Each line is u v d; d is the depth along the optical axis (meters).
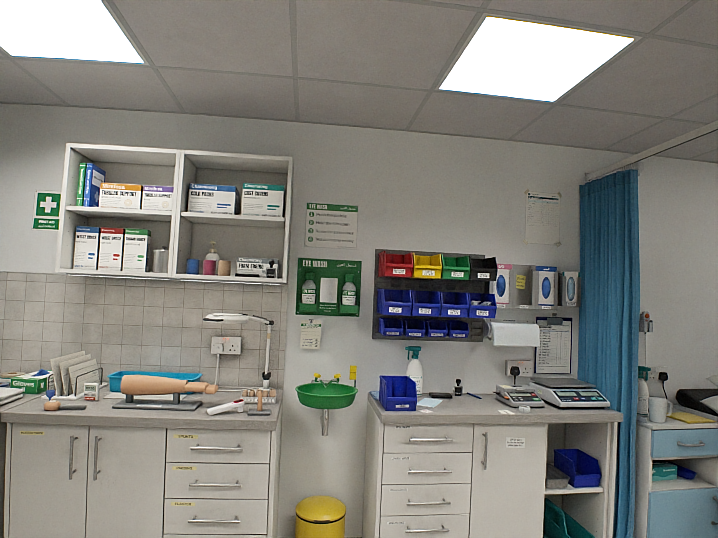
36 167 2.275
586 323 2.486
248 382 2.342
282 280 2.130
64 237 2.041
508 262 2.552
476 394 2.462
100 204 2.117
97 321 2.267
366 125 2.463
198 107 2.293
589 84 1.862
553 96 1.994
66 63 1.844
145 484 1.739
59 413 1.690
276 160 2.165
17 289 2.227
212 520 1.724
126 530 1.721
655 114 2.111
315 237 2.425
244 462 1.789
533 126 2.360
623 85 1.849
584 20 1.430
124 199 2.135
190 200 2.165
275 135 2.432
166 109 2.328
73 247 2.128
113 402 1.904
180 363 2.306
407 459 2.018
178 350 2.308
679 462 2.420
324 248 2.433
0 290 2.216
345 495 2.380
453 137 2.551
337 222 2.444
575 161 2.634
